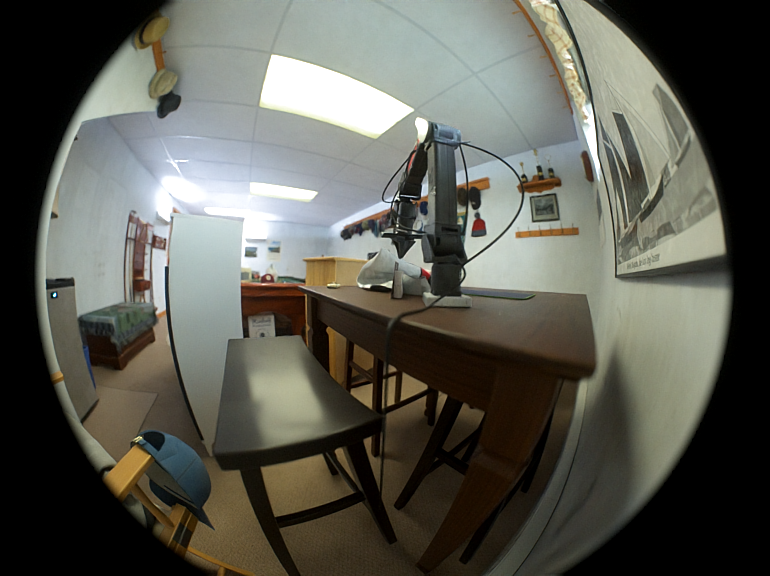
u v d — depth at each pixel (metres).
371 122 1.567
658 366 0.098
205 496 0.119
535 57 0.542
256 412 0.223
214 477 0.380
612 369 0.373
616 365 0.340
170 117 0.795
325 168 2.481
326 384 0.355
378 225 3.937
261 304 1.890
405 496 0.433
